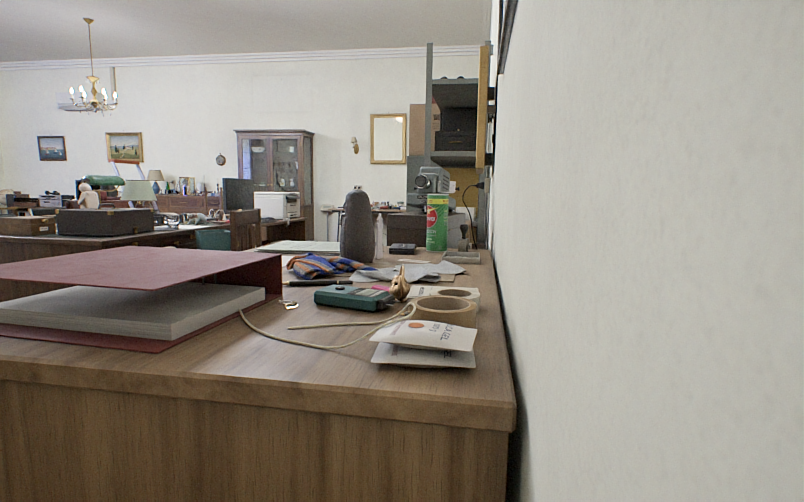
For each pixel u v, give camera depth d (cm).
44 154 788.2
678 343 10.7
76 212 241.3
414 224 153.3
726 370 8.6
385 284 86.7
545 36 36.8
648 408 12.4
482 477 41.6
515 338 53.5
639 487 12.8
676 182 11.1
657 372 11.8
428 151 242.2
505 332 71.5
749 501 7.8
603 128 18.1
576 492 20.3
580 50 23.0
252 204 434.0
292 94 700.2
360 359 48.2
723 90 9.1
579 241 21.6
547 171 32.9
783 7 7.4
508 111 87.0
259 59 698.2
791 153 7.0
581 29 23.0
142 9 529.1
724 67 9.1
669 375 11.1
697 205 10.0
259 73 704.7
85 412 48.3
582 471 19.3
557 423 25.4
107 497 49.3
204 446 46.3
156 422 46.9
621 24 16.2
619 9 16.5
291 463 44.8
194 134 736.7
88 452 48.9
